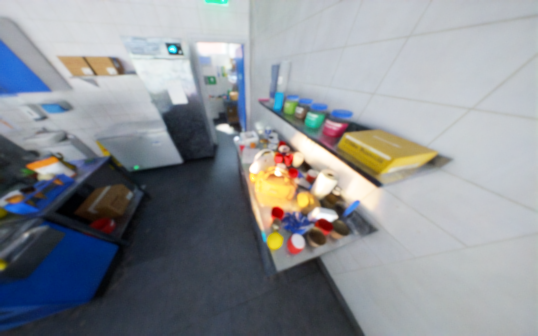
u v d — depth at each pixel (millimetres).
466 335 446
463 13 351
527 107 298
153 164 2400
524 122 304
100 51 1717
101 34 1628
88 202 1367
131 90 2072
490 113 340
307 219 748
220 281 1167
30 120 1978
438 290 493
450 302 468
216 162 2646
